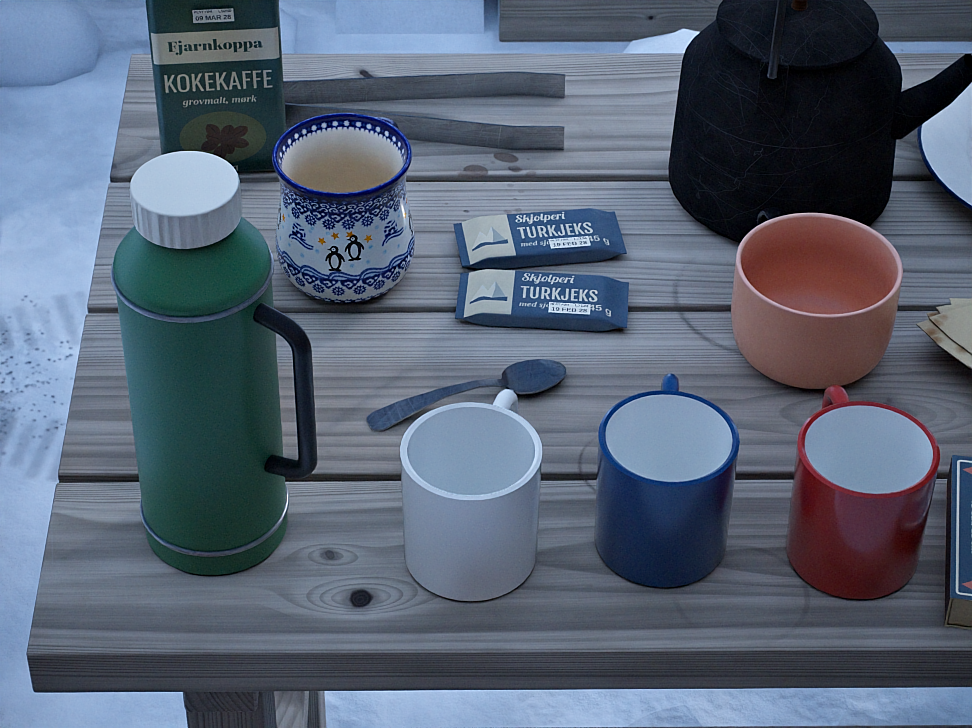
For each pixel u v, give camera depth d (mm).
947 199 1629
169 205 1199
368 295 1520
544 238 1570
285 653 1309
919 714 2219
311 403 1268
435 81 1705
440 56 1756
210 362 1243
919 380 1486
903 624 1329
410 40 3077
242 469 1303
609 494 1320
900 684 1334
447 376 1484
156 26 1553
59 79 2994
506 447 1349
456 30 3088
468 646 1313
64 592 1341
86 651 1307
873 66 1535
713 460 1359
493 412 1337
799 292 1532
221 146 1623
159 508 1327
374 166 1543
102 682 1322
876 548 1311
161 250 1216
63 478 1416
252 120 1611
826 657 1318
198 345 1234
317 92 1702
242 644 1312
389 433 1444
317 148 1532
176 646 1311
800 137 1517
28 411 2526
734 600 1341
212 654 1308
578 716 2213
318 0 3147
